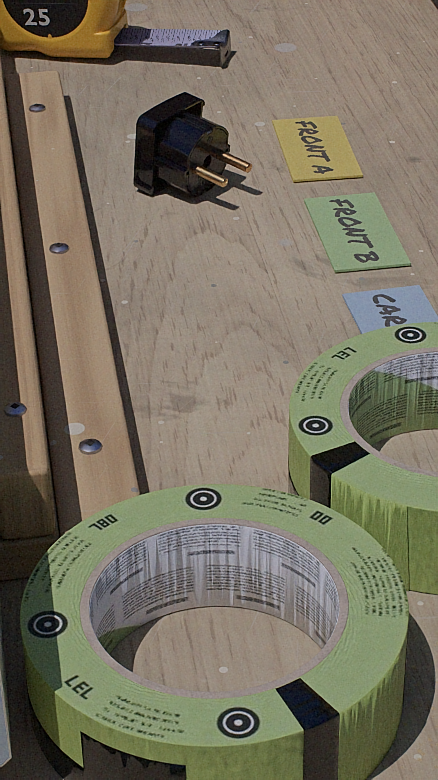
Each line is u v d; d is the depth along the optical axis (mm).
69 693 463
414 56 930
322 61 926
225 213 777
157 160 778
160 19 983
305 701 459
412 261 736
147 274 730
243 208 781
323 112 870
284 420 635
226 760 449
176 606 543
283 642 532
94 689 464
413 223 766
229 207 782
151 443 624
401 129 851
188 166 771
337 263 732
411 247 747
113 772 462
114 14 914
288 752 453
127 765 458
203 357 673
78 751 469
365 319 692
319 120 857
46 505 543
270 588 535
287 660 525
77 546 517
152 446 622
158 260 741
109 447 594
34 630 485
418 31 961
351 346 612
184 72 917
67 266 704
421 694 511
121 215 777
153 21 981
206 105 880
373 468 549
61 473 581
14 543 550
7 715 466
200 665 523
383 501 535
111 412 612
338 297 711
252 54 937
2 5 918
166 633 536
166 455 617
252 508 532
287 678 467
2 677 456
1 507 540
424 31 961
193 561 534
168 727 452
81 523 527
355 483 542
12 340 599
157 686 465
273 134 848
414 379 613
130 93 894
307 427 569
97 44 918
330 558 510
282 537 520
